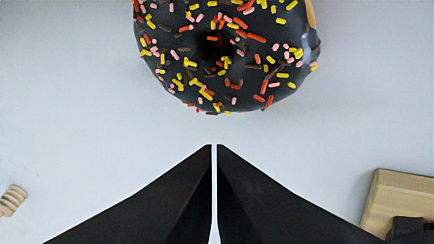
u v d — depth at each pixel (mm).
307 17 173
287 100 234
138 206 62
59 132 320
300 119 240
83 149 326
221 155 93
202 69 200
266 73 186
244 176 77
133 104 274
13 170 382
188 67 198
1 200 386
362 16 189
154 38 191
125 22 232
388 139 231
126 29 235
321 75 216
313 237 52
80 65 265
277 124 248
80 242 50
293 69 183
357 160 248
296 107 235
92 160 332
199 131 272
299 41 175
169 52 195
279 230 54
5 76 295
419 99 208
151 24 186
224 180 79
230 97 201
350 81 213
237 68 192
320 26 199
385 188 234
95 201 374
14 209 391
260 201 64
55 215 417
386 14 185
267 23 170
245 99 201
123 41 241
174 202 64
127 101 274
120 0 223
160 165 310
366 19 189
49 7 241
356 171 254
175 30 186
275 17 169
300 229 54
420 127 219
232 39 185
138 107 275
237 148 272
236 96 200
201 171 80
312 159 258
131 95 269
